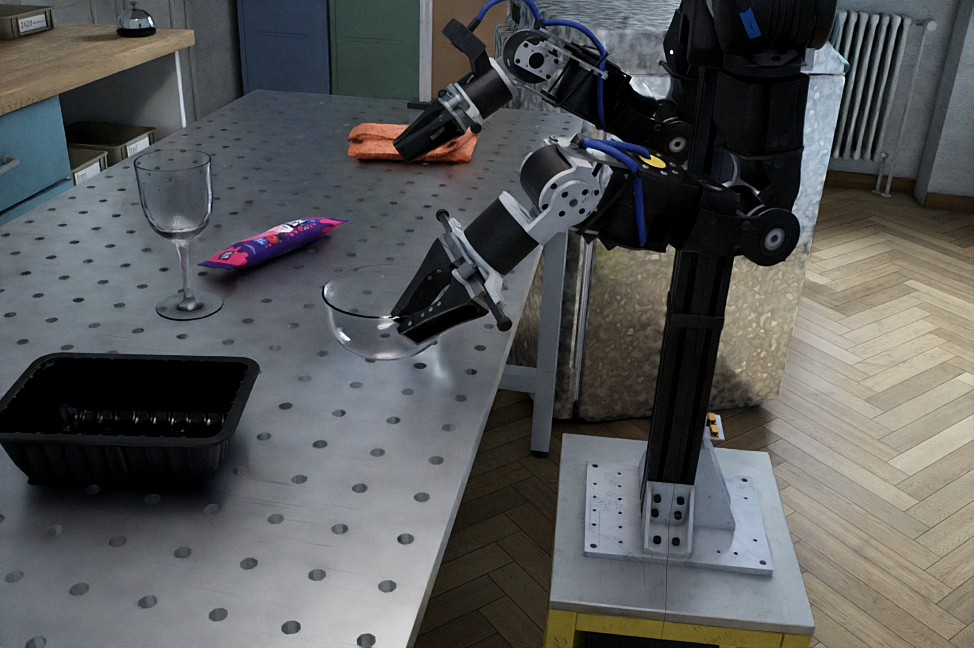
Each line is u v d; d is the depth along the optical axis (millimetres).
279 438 759
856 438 2272
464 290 791
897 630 1682
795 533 1930
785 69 771
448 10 3462
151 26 1970
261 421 781
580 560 1140
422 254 1130
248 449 743
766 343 2268
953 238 3624
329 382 845
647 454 1206
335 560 629
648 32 1844
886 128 4044
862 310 2963
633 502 1234
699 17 868
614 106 1113
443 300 803
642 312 2137
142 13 1955
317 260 1100
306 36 3605
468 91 1059
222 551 632
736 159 878
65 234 1145
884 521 1976
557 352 2032
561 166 766
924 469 2160
